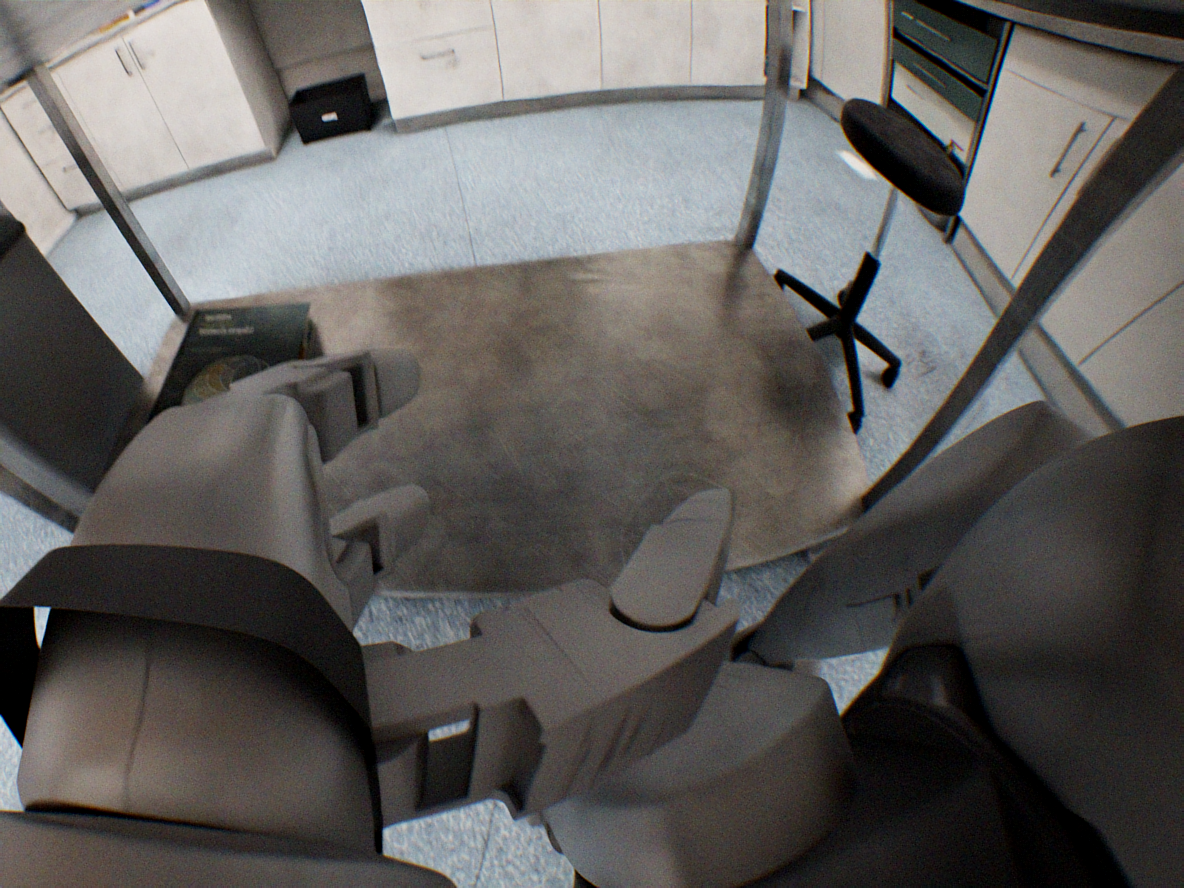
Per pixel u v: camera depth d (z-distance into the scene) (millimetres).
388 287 934
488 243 1219
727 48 1149
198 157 2170
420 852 352
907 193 214
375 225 1468
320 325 923
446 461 624
